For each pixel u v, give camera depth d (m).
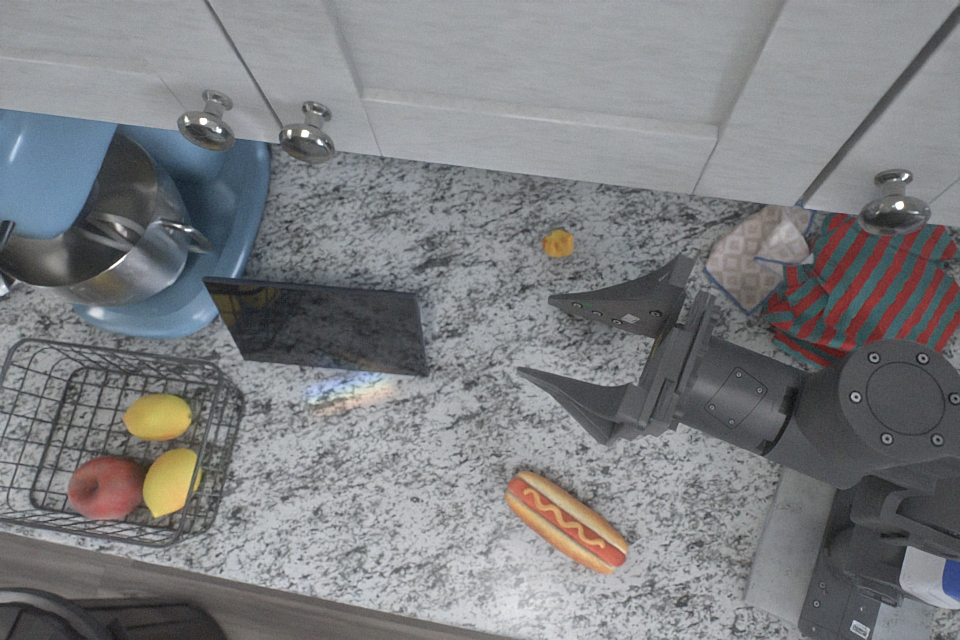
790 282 0.824
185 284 0.860
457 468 0.797
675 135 0.331
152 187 0.853
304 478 0.806
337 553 0.776
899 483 0.331
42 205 0.621
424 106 0.347
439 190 0.920
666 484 0.775
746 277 0.848
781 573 0.727
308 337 0.788
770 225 0.852
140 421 0.780
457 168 0.929
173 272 0.797
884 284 0.803
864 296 0.795
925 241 0.839
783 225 0.832
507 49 0.305
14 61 0.377
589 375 0.823
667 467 0.781
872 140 0.308
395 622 1.589
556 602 0.743
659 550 0.753
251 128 0.400
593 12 0.274
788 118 0.303
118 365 0.833
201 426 0.835
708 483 0.773
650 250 0.870
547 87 0.326
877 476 0.336
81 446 0.838
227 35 0.324
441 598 0.752
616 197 0.898
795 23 0.251
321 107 0.360
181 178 0.907
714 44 0.279
